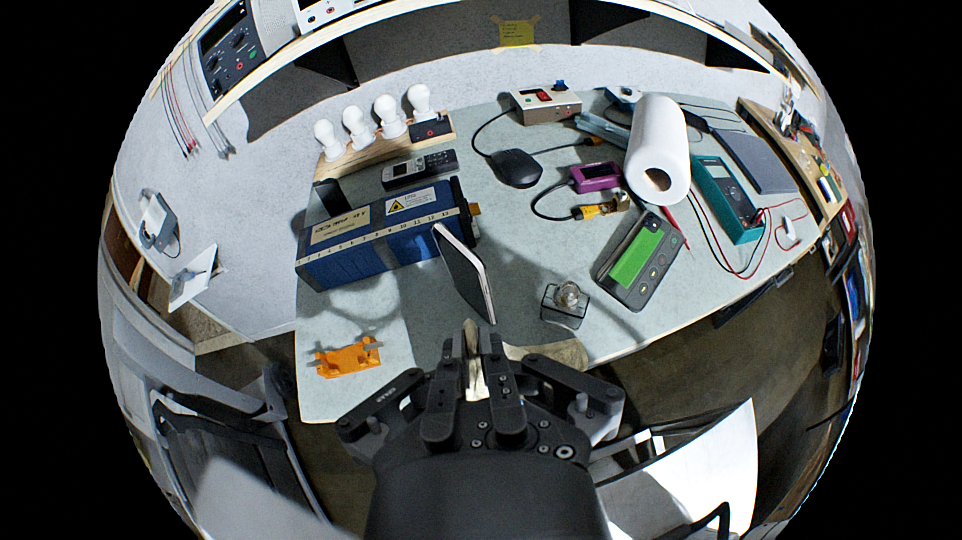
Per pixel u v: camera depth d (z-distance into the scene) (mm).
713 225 426
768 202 438
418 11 398
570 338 375
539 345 348
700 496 309
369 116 600
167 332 1026
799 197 437
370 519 58
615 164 473
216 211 615
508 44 515
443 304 416
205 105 324
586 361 354
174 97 192
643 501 341
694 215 440
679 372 1038
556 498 57
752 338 1019
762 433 765
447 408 117
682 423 623
